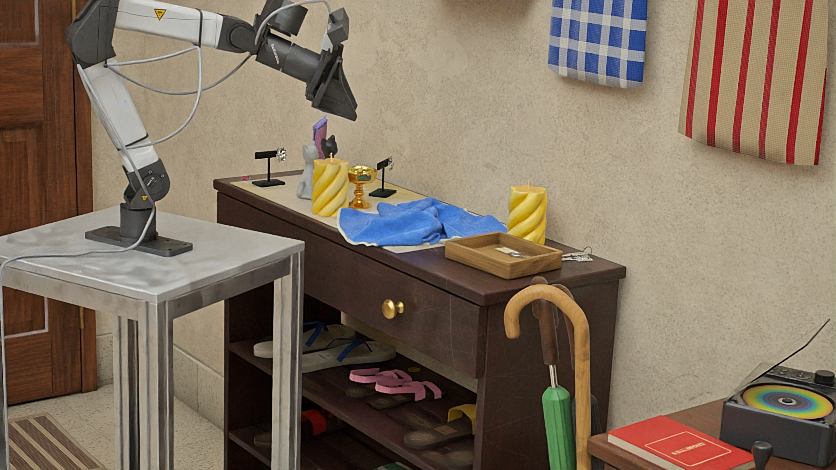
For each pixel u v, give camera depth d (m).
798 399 1.847
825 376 1.893
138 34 3.726
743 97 2.011
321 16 2.997
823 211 1.971
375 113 2.873
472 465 2.316
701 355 2.201
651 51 2.207
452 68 2.639
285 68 2.347
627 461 1.770
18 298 3.659
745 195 2.085
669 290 2.241
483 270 2.221
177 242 2.342
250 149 3.333
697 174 2.159
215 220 3.532
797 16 1.920
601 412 2.355
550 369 2.094
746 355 2.123
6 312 3.647
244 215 2.708
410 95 2.763
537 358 2.226
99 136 3.728
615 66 2.223
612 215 2.328
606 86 2.301
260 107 3.268
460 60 2.616
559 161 2.421
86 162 3.682
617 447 1.799
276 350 2.456
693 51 2.086
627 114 2.269
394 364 2.798
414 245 2.356
